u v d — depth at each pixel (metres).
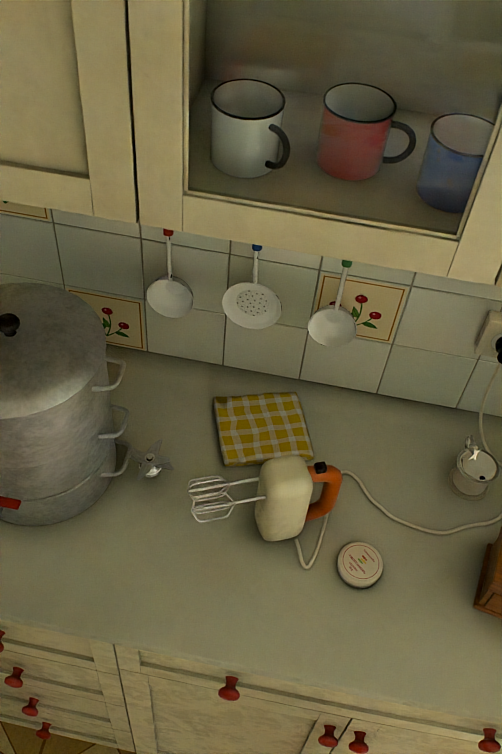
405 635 1.165
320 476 1.157
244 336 1.408
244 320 1.302
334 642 1.151
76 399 1.047
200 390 1.445
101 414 1.142
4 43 0.719
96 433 1.154
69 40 0.705
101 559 1.213
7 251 1.355
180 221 0.835
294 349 1.410
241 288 1.255
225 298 1.270
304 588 1.203
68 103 0.757
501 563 1.143
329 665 1.129
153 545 1.234
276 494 1.126
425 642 1.160
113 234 1.279
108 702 1.443
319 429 1.405
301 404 1.440
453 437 1.413
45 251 1.338
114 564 1.209
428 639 1.164
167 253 1.196
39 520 1.224
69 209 0.853
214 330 1.411
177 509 1.279
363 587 1.207
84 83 0.728
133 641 1.133
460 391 1.414
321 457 1.365
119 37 0.685
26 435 1.040
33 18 0.694
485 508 1.320
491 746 1.145
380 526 1.283
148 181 0.802
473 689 1.118
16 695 1.568
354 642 1.153
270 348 1.420
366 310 1.301
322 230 0.809
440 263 0.813
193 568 1.213
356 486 1.331
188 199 0.811
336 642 1.151
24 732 1.829
